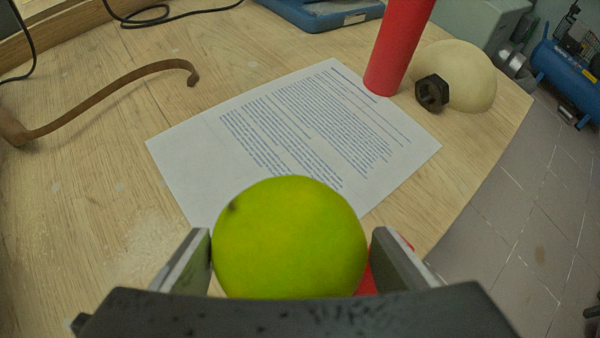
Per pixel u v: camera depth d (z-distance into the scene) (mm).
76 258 215
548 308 962
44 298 185
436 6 625
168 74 374
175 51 408
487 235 1178
